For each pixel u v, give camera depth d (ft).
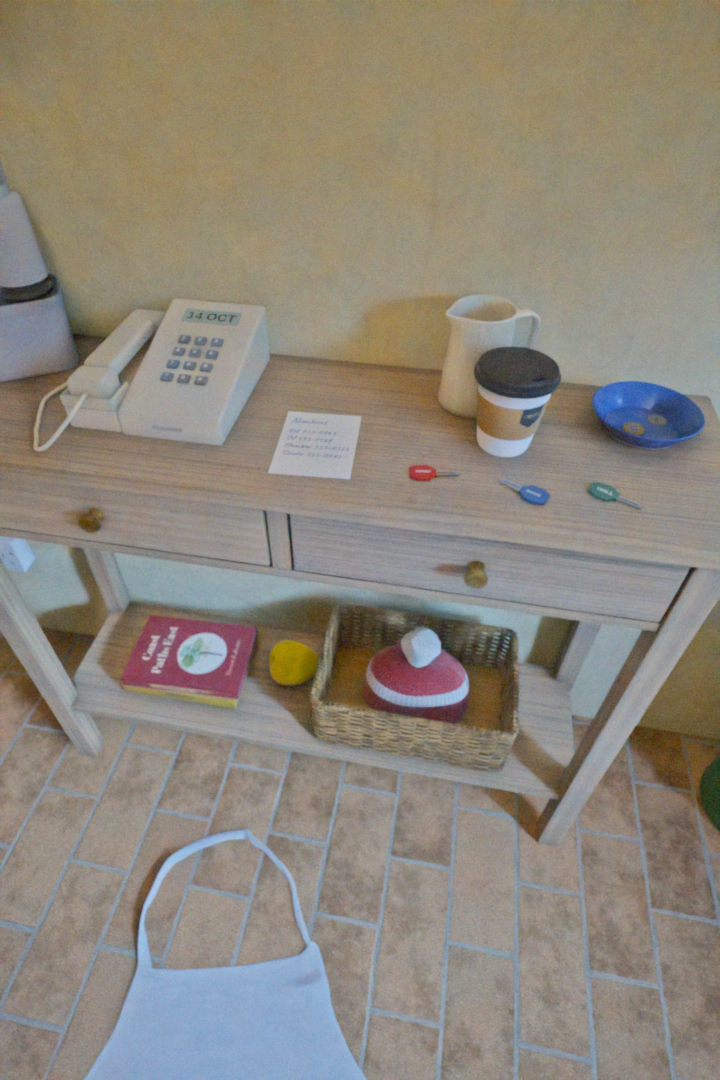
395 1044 3.146
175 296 2.780
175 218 2.541
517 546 2.173
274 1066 3.081
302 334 2.793
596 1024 3.206
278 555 2.451
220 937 3.475
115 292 2.822
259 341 2.620
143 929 3.485
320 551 2.380
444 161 2.223
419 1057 3.111
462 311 2.399
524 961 3.399
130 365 2.587
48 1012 3.234
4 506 2.549
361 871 3.719
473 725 3.697
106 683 3.914
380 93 2.119
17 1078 3.049
